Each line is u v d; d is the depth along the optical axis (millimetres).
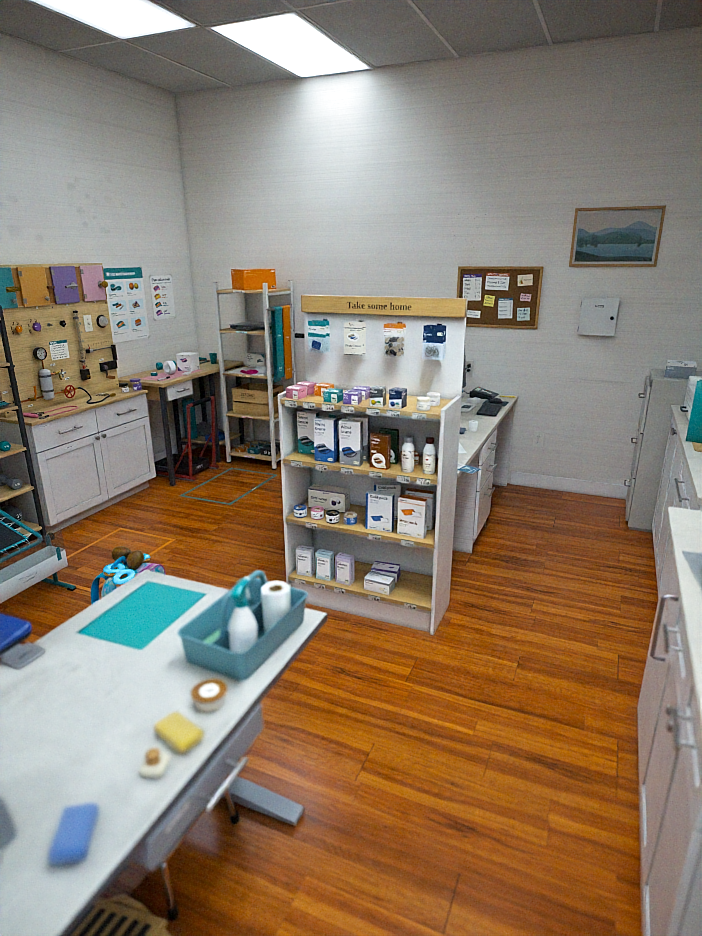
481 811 2039
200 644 1560
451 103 4240
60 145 4108
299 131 4721
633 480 4003
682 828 1323
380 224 4702
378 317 2879
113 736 1376
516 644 2910
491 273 4484
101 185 4467
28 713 1447
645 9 3347
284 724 2422
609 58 3809
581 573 3553
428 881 1812
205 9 3314
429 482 2714
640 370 4303
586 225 4146
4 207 3801
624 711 2480
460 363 2793
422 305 2752
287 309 5004
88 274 4280
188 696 1500
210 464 5336
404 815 2026
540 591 3366
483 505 3844
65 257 4263
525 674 2702
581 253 4212
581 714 2466
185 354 5051
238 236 5213
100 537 4042
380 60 4200
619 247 4109
